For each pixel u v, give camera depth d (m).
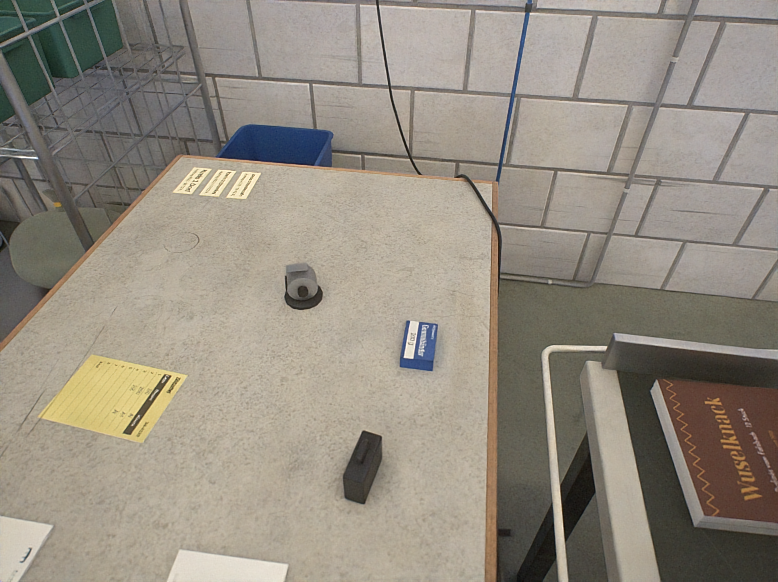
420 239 0.918
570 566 1.222
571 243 1.850
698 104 1.468
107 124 1.818
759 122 1.475
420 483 0.584
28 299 1.641
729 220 1.694
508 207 1.791
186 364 0.708
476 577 0.512
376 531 0.545
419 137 1.668
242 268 0.857
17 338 0.741
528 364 1.670
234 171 1.086
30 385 0.680
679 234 1.757
